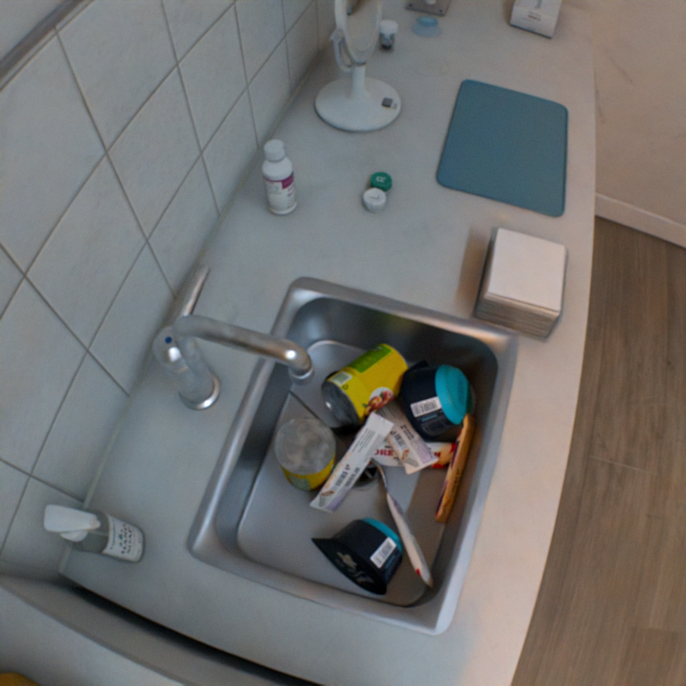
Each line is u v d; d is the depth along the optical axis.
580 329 0.723
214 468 0.651
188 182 0.682
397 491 0.758
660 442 1.410
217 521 0.631
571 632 1.197
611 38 1.182
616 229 1.744
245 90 0.749
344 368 0.764
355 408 0.725
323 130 0.897
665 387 1.484
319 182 0.843
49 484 0.543
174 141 0.613
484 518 0.617
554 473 0.637
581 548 1.295
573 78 0.978
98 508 0.627
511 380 0.691
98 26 0.404
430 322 0.729
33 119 0.377
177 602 0.579
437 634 0.559
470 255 0.778
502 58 1.000
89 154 0.468
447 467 0.764
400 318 0.740
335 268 0.771
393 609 0.573
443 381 0.719
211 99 0.663
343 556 0.662
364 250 0.784
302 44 0.897
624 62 1.229
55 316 0.493
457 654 0.548
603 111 1.406
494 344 0.713
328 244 0.789
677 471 1.368
